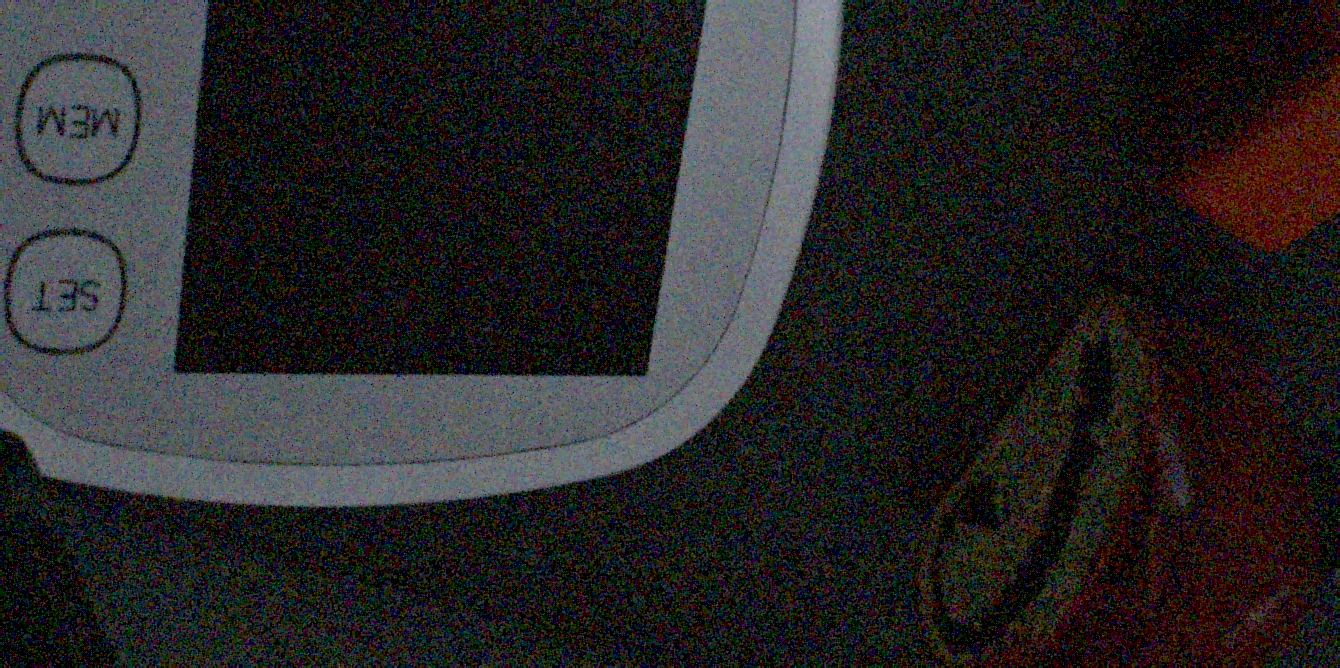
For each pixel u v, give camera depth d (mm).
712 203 331
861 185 426
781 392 475
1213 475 459
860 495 515
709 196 331
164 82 298
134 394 312
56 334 305
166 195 304
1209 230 462
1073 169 436
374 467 328
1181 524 458
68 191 299
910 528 532
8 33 289
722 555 523
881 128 414
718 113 327
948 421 498
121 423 313
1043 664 491
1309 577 500
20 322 303
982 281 459
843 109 407
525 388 332
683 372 340
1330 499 566
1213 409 459
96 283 304
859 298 454
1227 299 484
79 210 300
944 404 492
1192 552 464
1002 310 468
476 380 329
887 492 516
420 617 508
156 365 312
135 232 304
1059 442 480
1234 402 465
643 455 343
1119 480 460
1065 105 420
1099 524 467
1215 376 462
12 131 293
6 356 304
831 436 493
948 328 469
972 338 474
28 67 291
